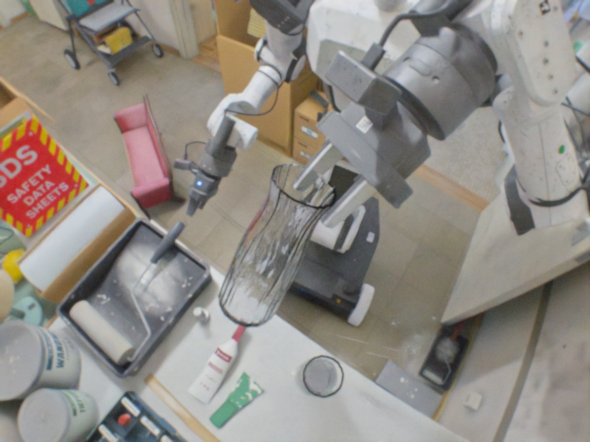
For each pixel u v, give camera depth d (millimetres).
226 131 726
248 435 580
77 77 2370
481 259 1407
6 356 485
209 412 598
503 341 1134
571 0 2302
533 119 258
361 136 279
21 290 742
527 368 880
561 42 207
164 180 1529
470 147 2103
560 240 812
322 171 331
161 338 647
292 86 1481
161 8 2156
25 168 702
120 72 2392
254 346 672
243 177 1880
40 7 2627
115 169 1880
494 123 2258
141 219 749
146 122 1875
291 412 607
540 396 740
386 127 268
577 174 294
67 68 2445
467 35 234
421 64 239
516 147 306
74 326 616
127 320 680
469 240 1729
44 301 734
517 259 1040
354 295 1332
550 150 280
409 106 259
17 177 695
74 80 2349
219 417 585
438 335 1405
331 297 1341
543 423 663
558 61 214
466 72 230
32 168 720
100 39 2462
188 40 2344
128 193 1794
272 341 679
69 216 731
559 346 792
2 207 698
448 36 231
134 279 712
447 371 1364
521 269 972
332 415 606
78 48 2613
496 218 1491
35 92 2281
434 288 1579
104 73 2389
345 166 875
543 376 782
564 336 795
